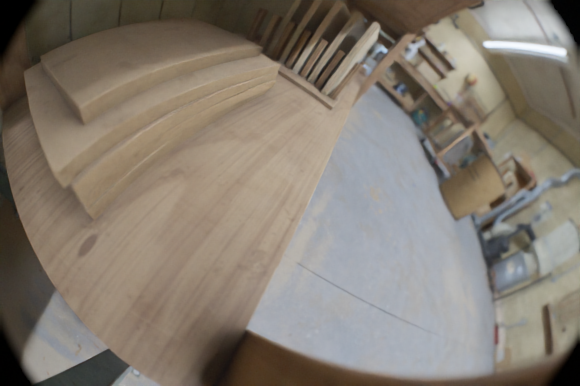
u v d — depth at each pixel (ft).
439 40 7.469
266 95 1.130
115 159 0.344
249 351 0.341
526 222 4.793
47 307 0.305
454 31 6.374
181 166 0.599
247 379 0.253
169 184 0.544
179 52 0.476
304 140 1.045
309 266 1.453
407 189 3.347
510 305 3.694
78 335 0.380
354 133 3.327
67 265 0.240
